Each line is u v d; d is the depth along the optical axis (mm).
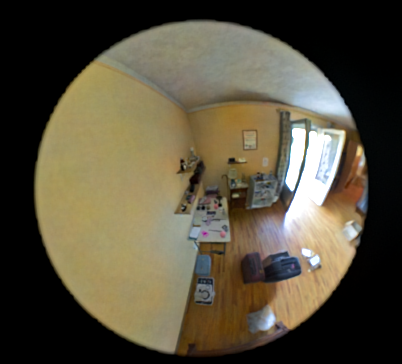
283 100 836
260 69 332
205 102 1231
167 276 553
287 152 1353
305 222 1198
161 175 716
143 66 234
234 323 357
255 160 1796
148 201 548
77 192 148
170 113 845
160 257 550
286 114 950
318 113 680
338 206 862
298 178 1180
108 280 159
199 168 1555
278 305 359
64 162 93
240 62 304
